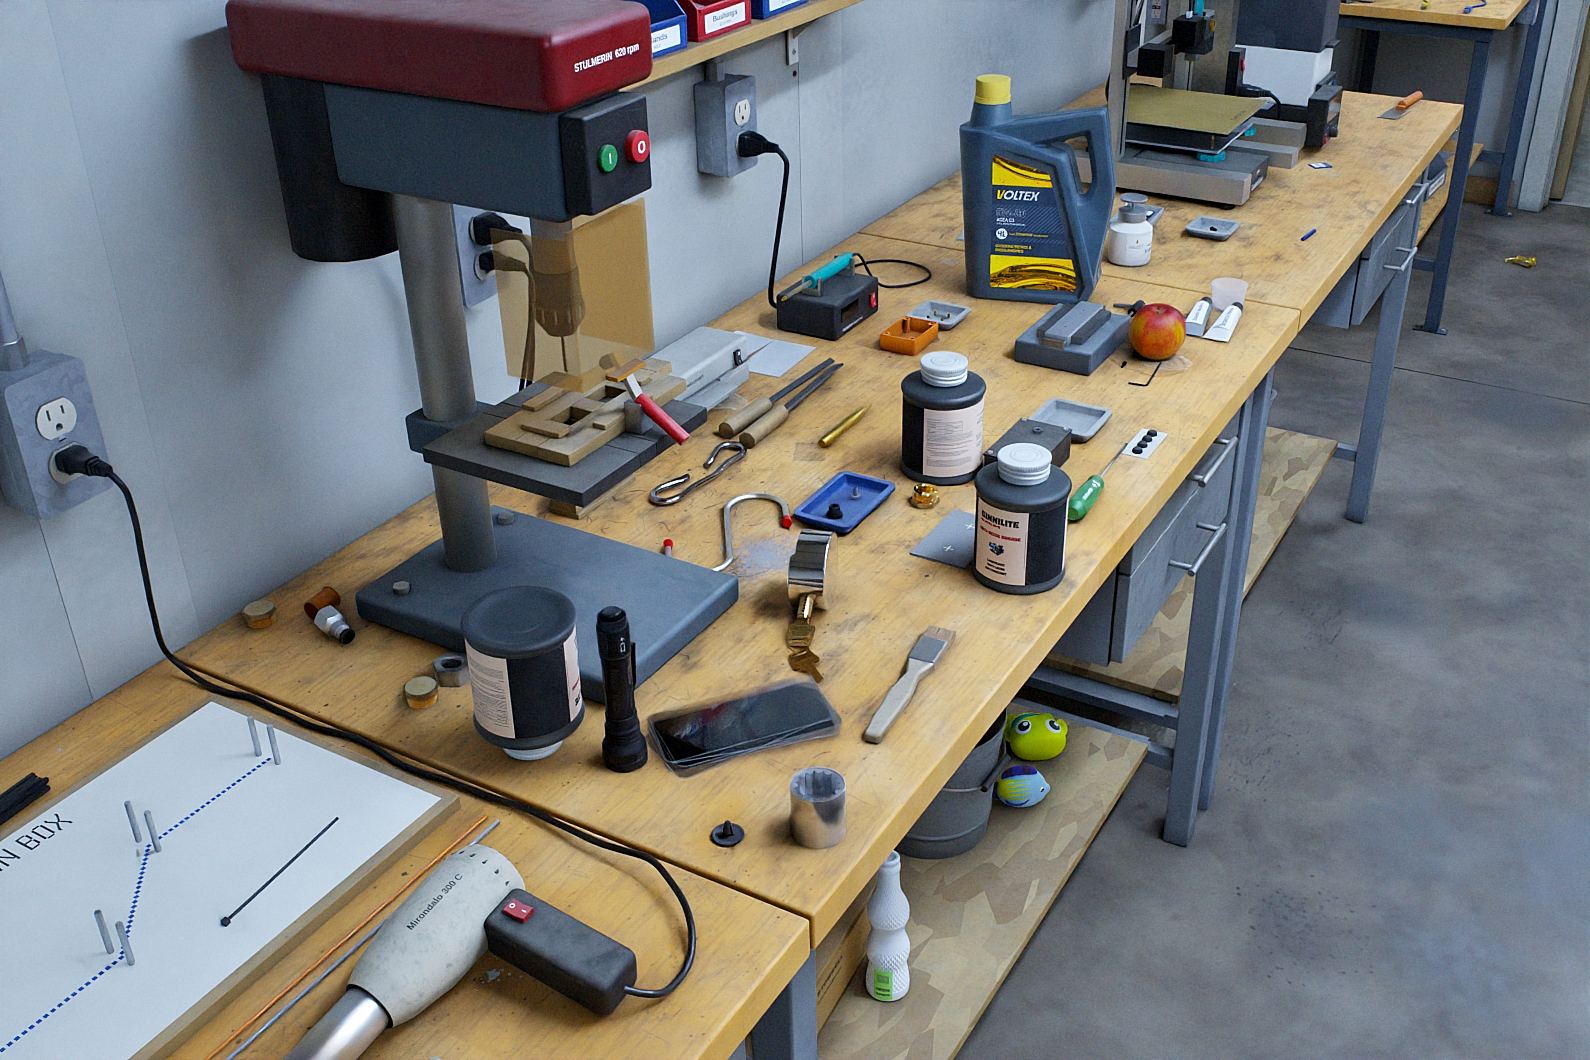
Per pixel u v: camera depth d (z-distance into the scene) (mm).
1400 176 2564
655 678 1355
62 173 1196
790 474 1681
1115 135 2460
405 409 1600
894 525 1580
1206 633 2277
